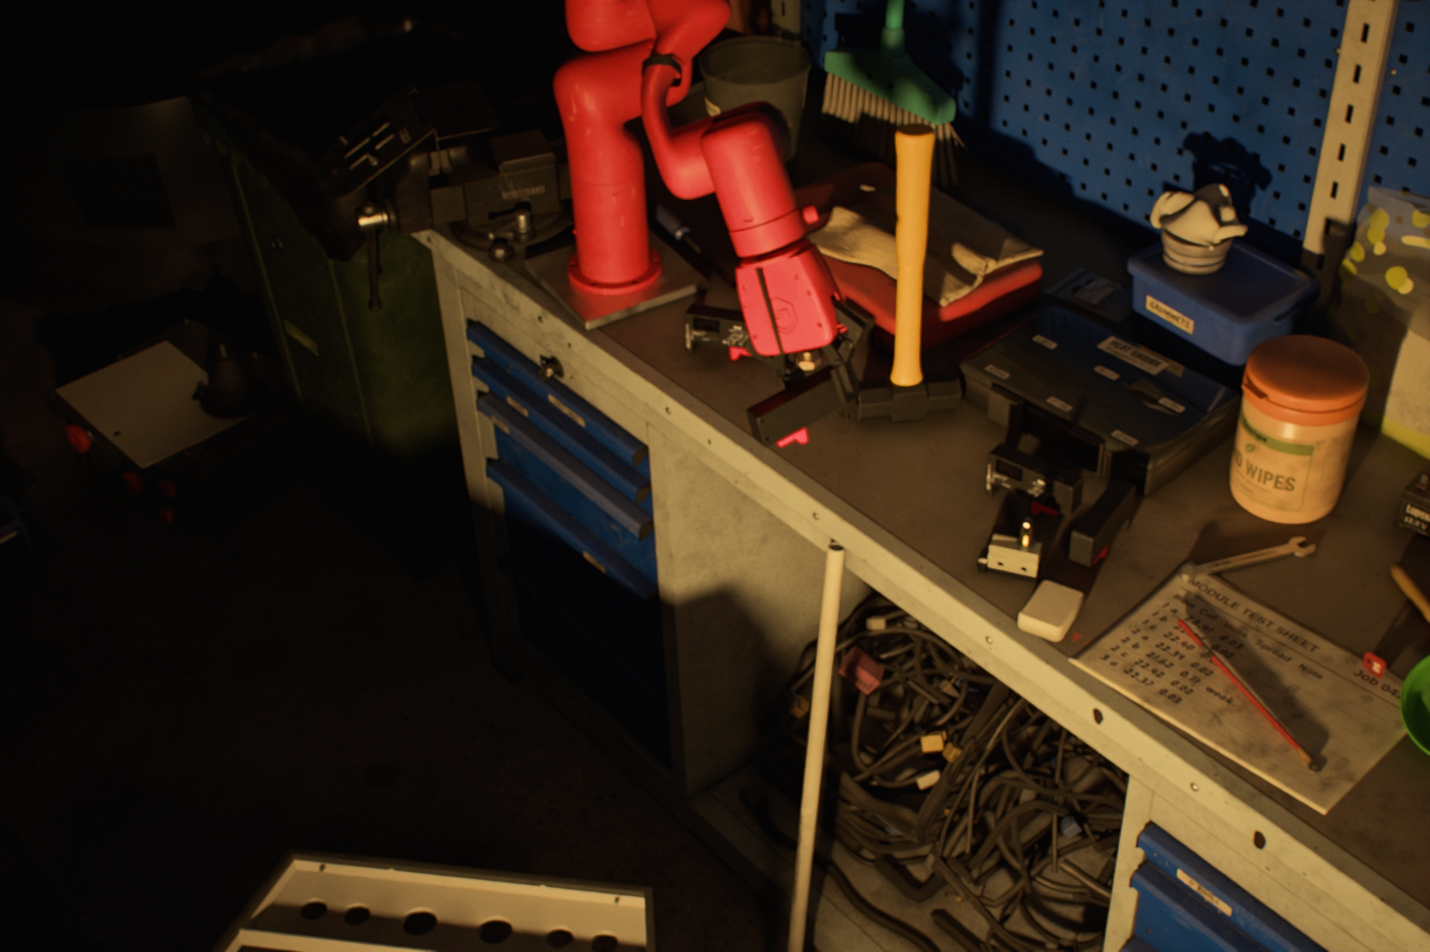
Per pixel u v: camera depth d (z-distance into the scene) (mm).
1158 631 1932
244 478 3477
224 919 2796
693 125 1953
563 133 3124
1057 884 2511
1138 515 2079
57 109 3714
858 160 2732
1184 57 2328
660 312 2432
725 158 1866
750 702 2802
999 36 2569
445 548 3347
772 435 1951
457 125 2459
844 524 2089
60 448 3735
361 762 3038
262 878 2855
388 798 2975
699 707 2723
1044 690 1921
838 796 2698
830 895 2670
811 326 1913
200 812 2965
